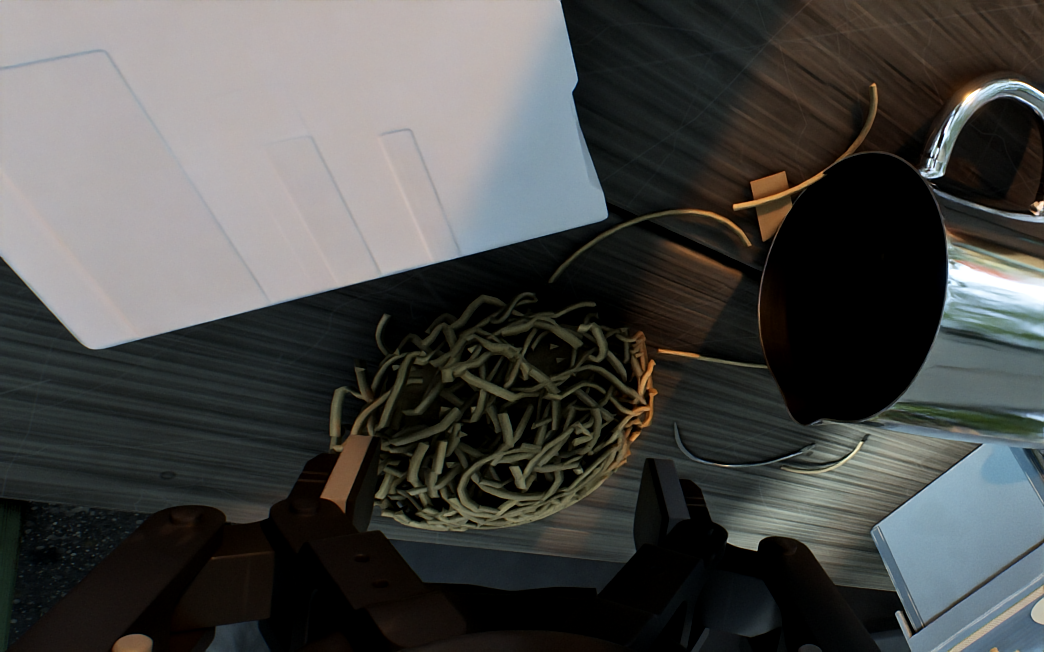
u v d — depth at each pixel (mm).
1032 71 277
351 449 221
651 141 241
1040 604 425
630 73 224
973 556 421
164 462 254
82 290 174
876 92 255
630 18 214
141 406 238
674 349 303
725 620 214
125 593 154
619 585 178
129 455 247
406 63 167
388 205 186
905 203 293
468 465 252
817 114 256
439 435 249
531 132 187
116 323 181
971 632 416
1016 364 251
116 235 169
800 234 284
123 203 165
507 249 247
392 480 257
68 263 169
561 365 260
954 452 433
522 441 261
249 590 182
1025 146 299
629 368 278
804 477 395
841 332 300
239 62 156
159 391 237
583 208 205
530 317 248
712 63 231
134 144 159
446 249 199
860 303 307
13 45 141
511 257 250
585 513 350
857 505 433
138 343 224
